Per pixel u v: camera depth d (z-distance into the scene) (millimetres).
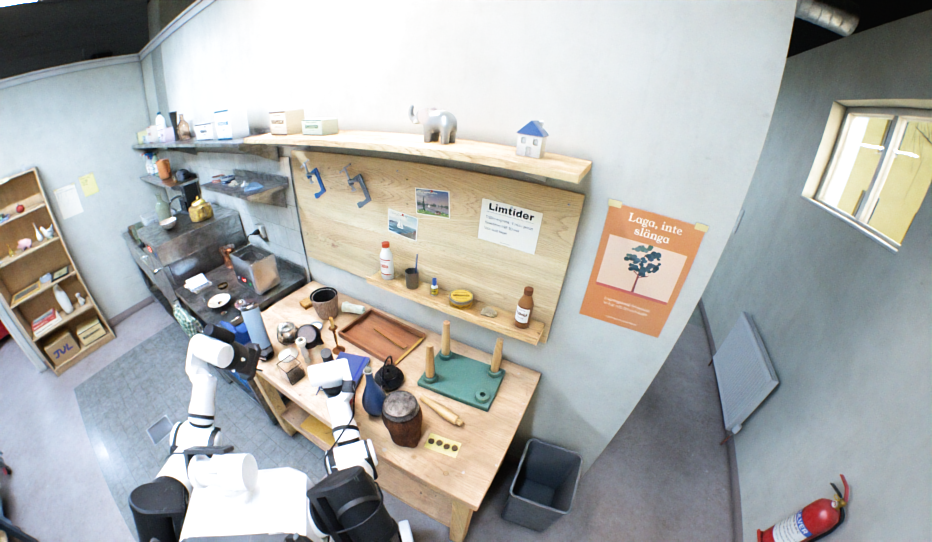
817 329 1289
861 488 636
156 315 2504
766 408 1561
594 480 1698
